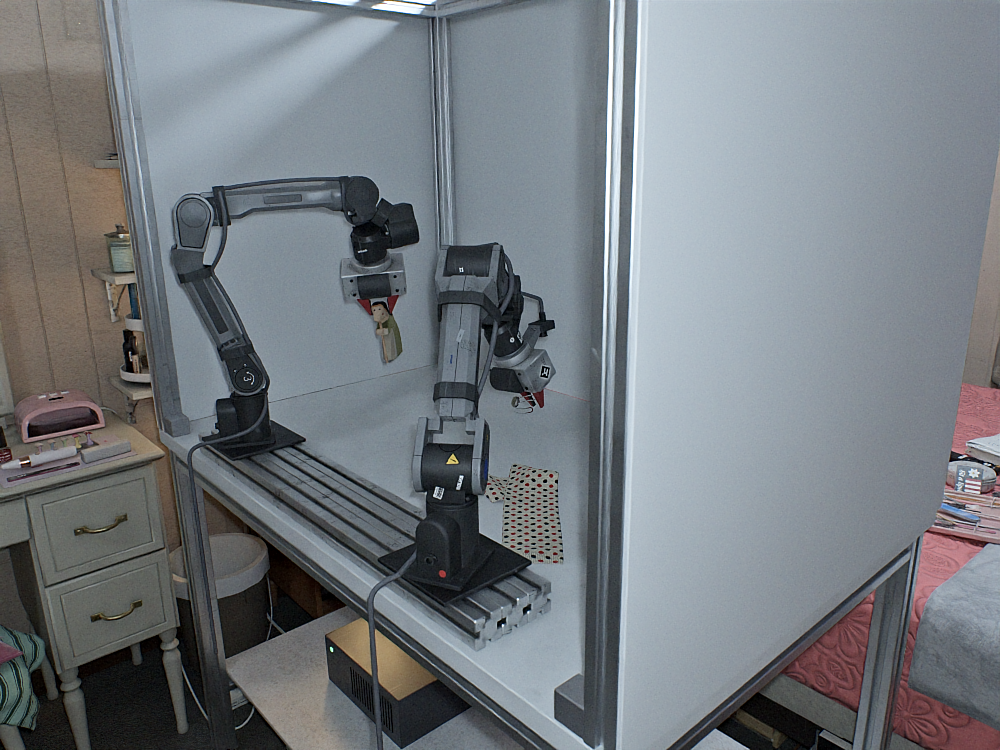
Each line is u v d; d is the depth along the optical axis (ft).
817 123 2.236
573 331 5.530
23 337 5.939
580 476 4.255
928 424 3.430
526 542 3.521
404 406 5.501
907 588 3.877
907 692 4.490
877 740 4.139
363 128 5.706
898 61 2.512
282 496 3.827
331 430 5.036
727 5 1.838
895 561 3.686
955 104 2.910
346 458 4.561
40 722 6.213
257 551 7.079
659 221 1.826
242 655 5.814
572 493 4.042
